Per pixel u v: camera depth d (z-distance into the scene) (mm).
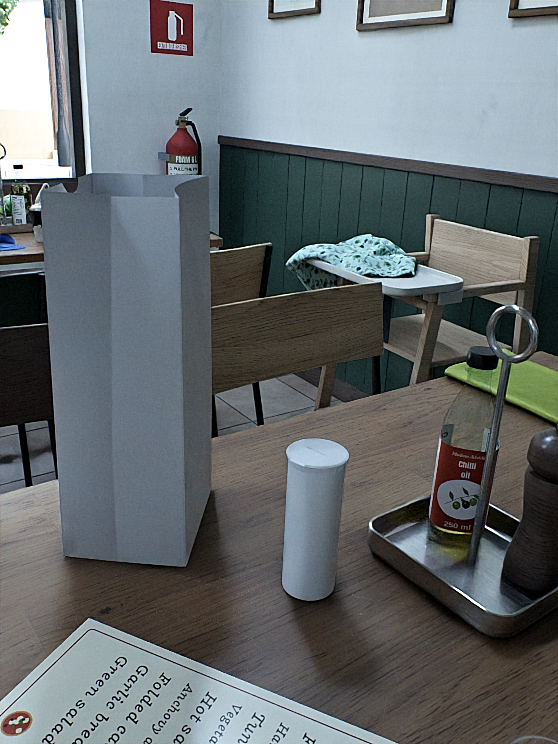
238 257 1796
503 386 590
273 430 919
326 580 602
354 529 713
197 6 3071
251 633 567
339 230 2706
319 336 1443
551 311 1986
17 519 703
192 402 623
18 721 475
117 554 643
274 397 2894
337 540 598
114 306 568
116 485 615
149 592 608
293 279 3023
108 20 2879
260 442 885
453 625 586
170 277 544
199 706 493
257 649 551
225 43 3157
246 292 1878
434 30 2168
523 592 625
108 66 2939
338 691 515
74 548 643
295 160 2860
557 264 1943
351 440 902
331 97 2623
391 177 2420
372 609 600
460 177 2157
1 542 666
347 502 761
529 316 558
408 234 2401
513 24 1937
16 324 1480
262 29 2907
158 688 506
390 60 2342
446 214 2246
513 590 627
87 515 625
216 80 3237
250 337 1334
